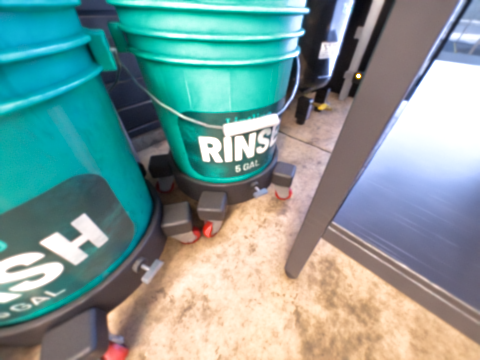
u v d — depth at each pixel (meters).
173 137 0.353
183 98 0.277
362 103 0.144
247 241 0.446
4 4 0.110
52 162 0.160
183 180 0.418
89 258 0.224
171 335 0.316
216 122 0.299
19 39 0.125
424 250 0.205
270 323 0.333
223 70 0.247
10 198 0.144
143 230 0.308
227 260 0.412
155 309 0.342
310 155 0.714
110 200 0.225
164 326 0.325
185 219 0.348
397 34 0.114
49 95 0.140
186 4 0.193
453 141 0.383
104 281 0.253
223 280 0.382
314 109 1.013
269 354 0.304
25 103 0.128
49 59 0.143
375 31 0.974
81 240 0.206
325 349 0.311
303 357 0.303
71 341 0.220
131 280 0.288
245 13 0.208
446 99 0.569
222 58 0.236
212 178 0.397
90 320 0.235
